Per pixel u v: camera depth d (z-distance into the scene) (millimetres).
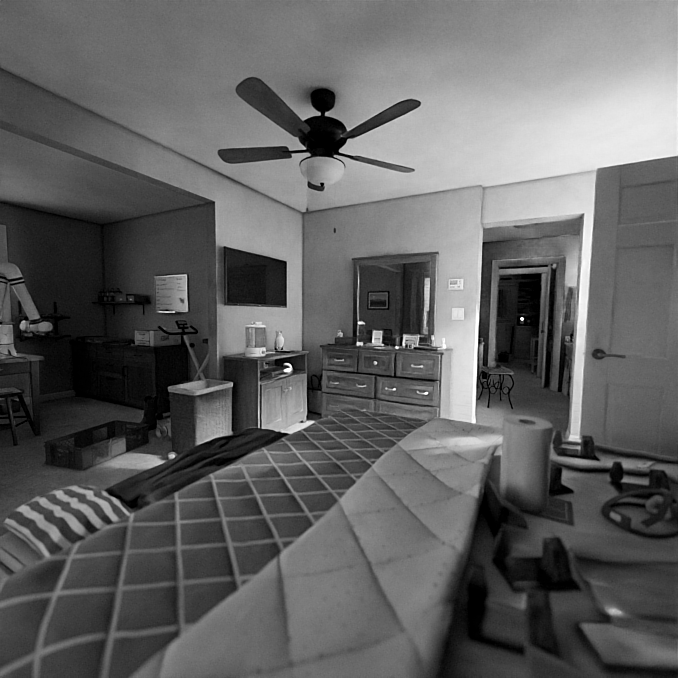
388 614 572
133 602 610
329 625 551
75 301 4706
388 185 3343
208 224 3123
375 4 1404
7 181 3361
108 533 796
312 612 575
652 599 615
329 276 4139
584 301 3036
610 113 2128
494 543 731
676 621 592
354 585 633
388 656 490
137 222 4572
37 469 2529
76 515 1009
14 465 2591
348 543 750
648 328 1901
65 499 1101
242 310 3427
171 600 613
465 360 3461
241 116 2209
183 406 2750
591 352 2025
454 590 594
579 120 2207
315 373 4317
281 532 809
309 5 1412
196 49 1654
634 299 1921
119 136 2329
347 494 950
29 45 1642
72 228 4636
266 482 1053
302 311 4353
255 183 3334
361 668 482
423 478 1060
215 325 3158
